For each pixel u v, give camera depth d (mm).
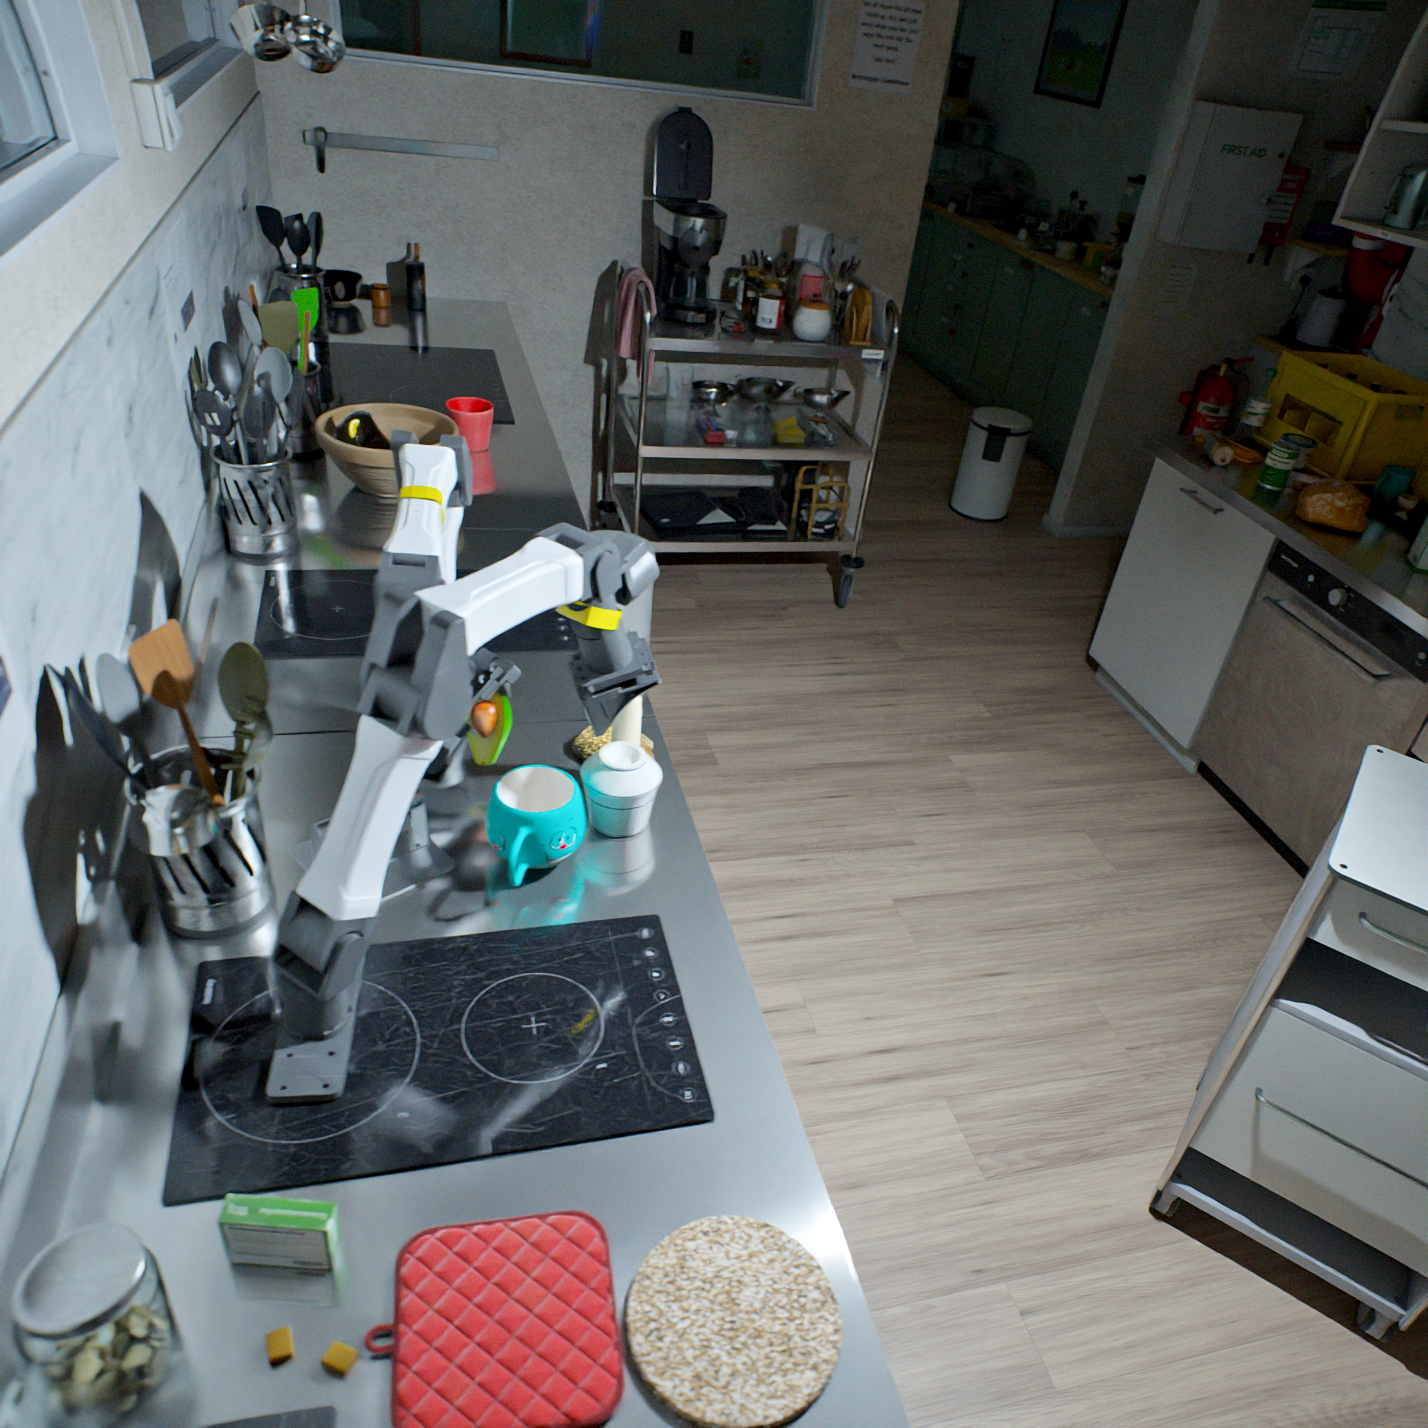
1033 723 3514
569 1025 1193
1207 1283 1971
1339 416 3046
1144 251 4195
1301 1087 1771
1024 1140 2185
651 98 3470
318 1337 901
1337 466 3057
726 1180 1066
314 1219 920
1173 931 2758
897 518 4820
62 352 1181
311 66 1675
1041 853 2958
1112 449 4666
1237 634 3078
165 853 1058
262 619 1816
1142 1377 1816
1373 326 3820
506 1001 1211
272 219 2870
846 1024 2377
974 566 4486
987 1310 1884
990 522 4902
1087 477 4713
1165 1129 2247
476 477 2429
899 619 4016
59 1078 958
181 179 1939
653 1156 1079
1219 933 2772
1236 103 3963
